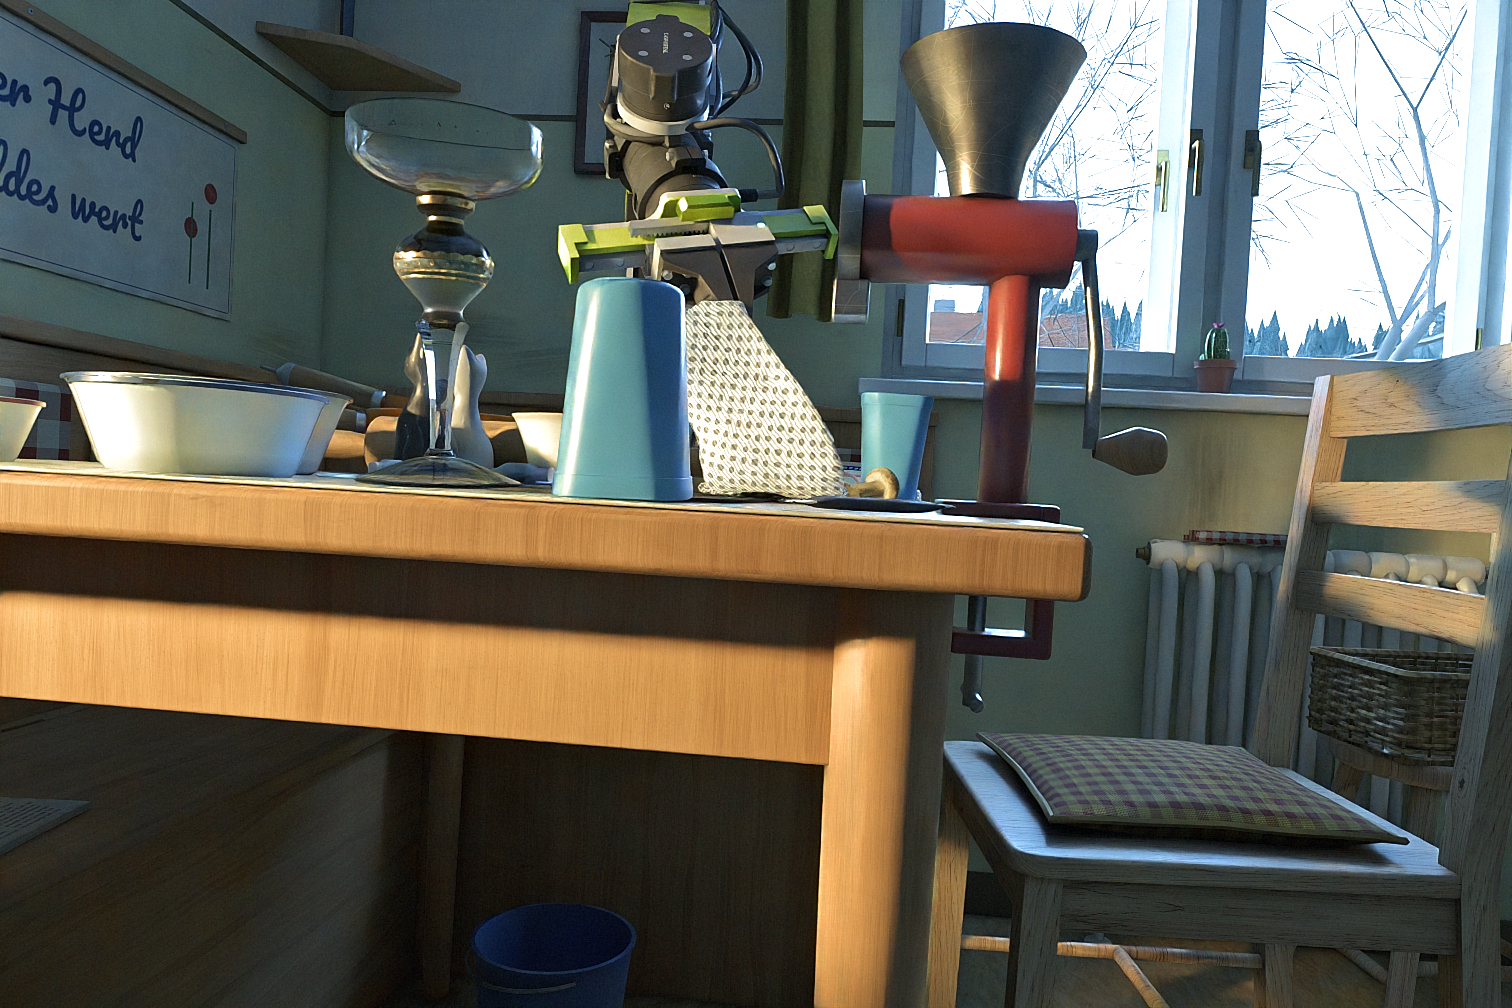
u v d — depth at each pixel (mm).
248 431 526
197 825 974
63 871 827
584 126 1948
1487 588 948
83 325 1408
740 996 1526
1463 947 924
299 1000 1242
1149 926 937
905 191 1979
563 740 496
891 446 923
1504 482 954
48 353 1297
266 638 511
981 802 1074
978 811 1069
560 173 1971
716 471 632
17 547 524
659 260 650
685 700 489
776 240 695
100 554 519
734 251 660
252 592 511
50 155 1330
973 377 1972
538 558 429
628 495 458
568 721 495
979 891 1907
